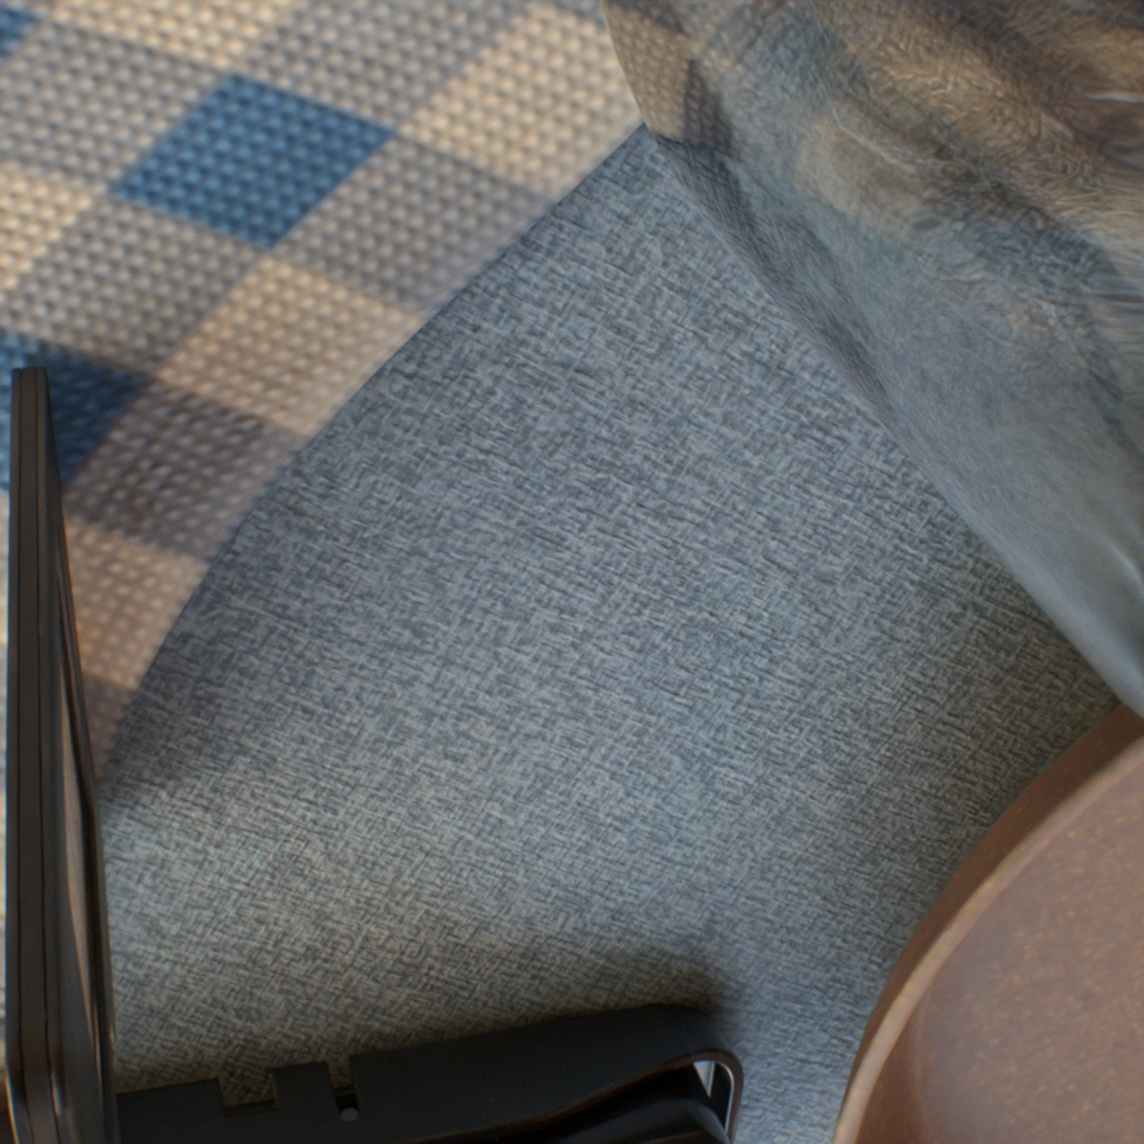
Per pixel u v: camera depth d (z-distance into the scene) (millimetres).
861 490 184
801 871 209
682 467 178
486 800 192
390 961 201
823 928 215
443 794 191
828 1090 230
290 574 173
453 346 165
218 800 184
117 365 156
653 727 193
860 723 200
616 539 180
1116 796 210
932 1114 231
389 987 203
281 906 193
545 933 204
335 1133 193
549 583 181
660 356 171
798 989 219
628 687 189
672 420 175
